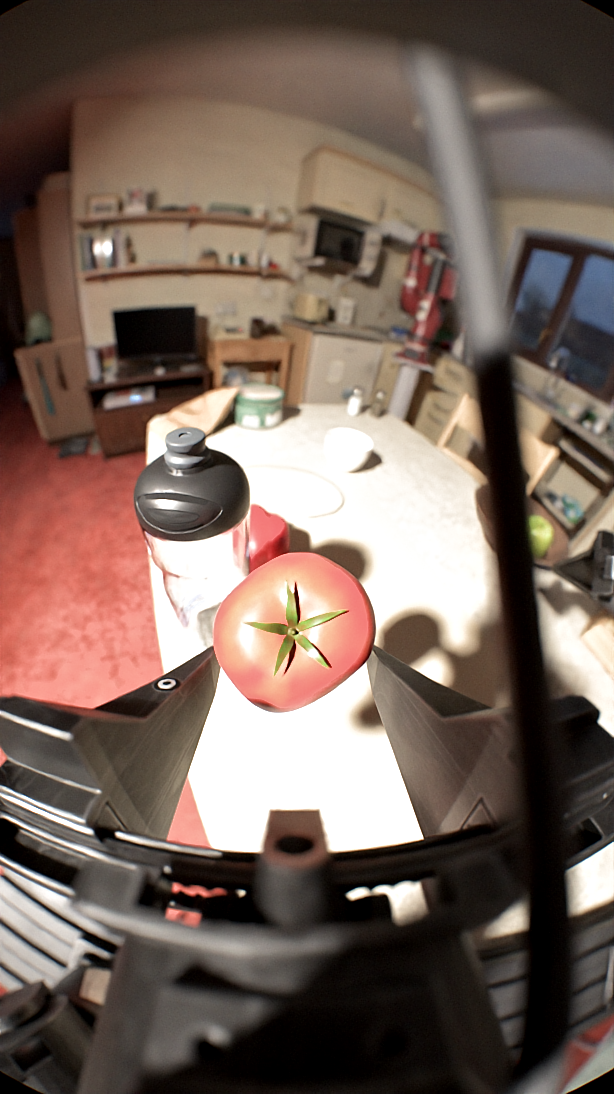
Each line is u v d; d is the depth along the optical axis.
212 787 0.206
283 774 0.224
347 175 0.997
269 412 0.647
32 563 1.108
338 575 0.099
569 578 0.219
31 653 0.837
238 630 0.090
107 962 0.059
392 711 0.089
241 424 0.665
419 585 0.404
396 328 2.035
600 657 0.333
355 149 0.996
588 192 0.602
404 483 0.593
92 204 0.785
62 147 0.629
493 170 0.860
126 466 1.727
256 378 2.168
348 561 0.418
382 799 0.213
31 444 1.824
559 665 0.329
